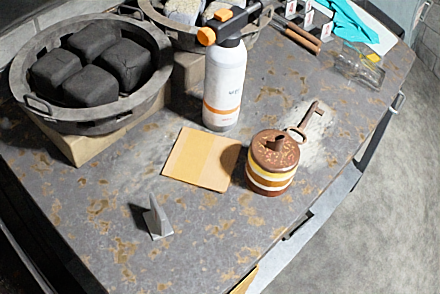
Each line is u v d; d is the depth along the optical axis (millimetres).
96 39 684
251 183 645
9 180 999
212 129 723
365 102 760
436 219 1481
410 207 1541
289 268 1451
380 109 749
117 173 688
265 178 608
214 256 596
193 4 738
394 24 1657
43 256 1344
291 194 646
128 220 638
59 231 634
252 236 610
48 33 709
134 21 716
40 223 1102
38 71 650
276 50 855
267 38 881
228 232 617
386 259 1421
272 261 1316
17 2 671
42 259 1352
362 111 745
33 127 759
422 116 1868
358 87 787
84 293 1449
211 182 659
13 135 752
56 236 1202
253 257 591
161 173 683
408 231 1475
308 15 875
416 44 2084
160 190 665
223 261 591
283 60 834
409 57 882
